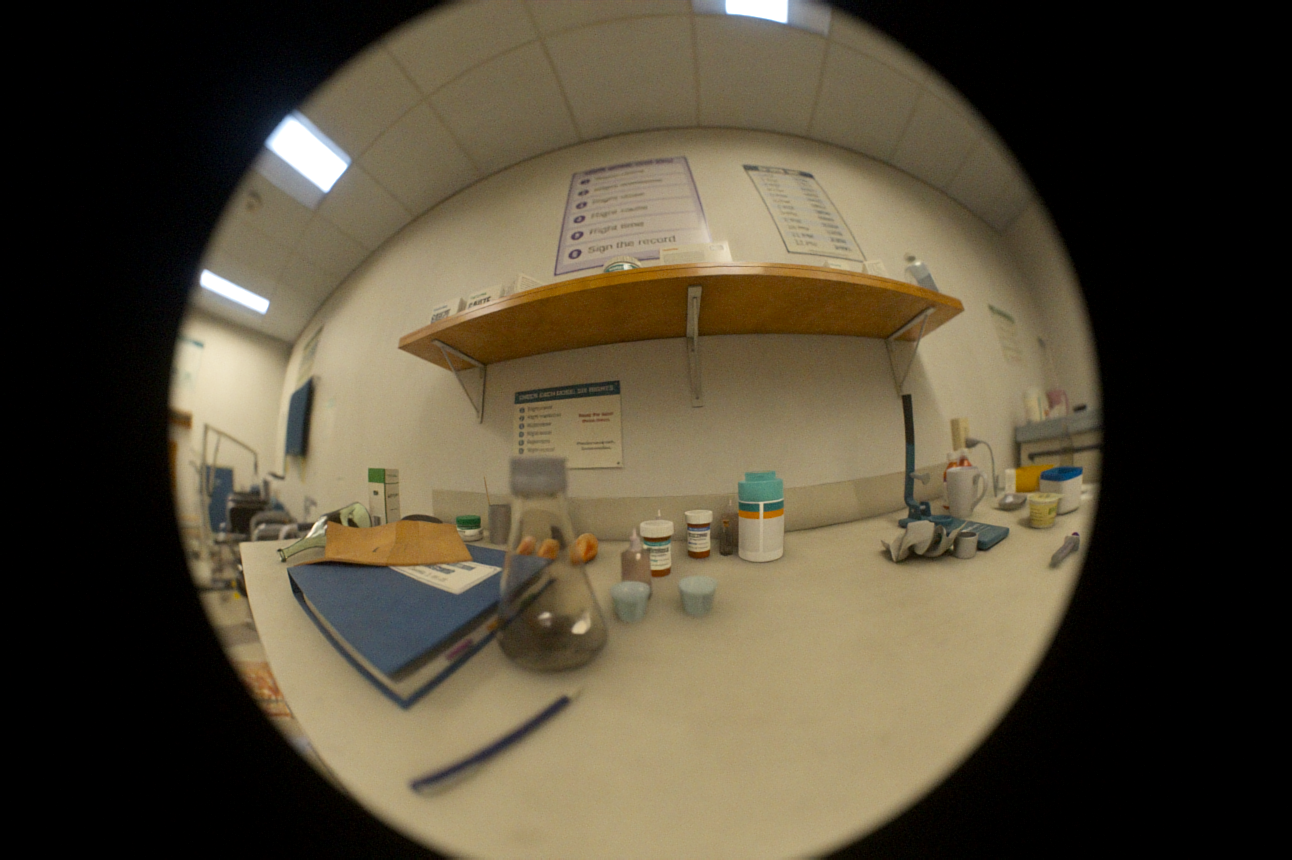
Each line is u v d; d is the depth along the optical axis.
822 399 0.554
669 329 0.587
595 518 0.585
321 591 0.109
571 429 0.637
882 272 0.374
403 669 0.093
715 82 0.480
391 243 1.074
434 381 0.754
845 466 0.523
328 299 1.299
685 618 0.240
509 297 0.454
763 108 0.570
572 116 0.683
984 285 0.425
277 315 0.984
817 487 0.512
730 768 0.058
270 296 0.718
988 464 0.392
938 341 0.491
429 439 0.726
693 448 0.592
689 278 0.403
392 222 0.973
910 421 0.368
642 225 0.701
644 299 0.467
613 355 0.652
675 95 0.583
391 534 0.330
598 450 0.619
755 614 0.227
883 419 0.515
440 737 0.058
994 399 0.403
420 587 0.198
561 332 0.576
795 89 0.397
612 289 0.432
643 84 0.527
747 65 0.345
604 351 0.658
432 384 0.755
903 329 0.450
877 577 0.220
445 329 0.483
